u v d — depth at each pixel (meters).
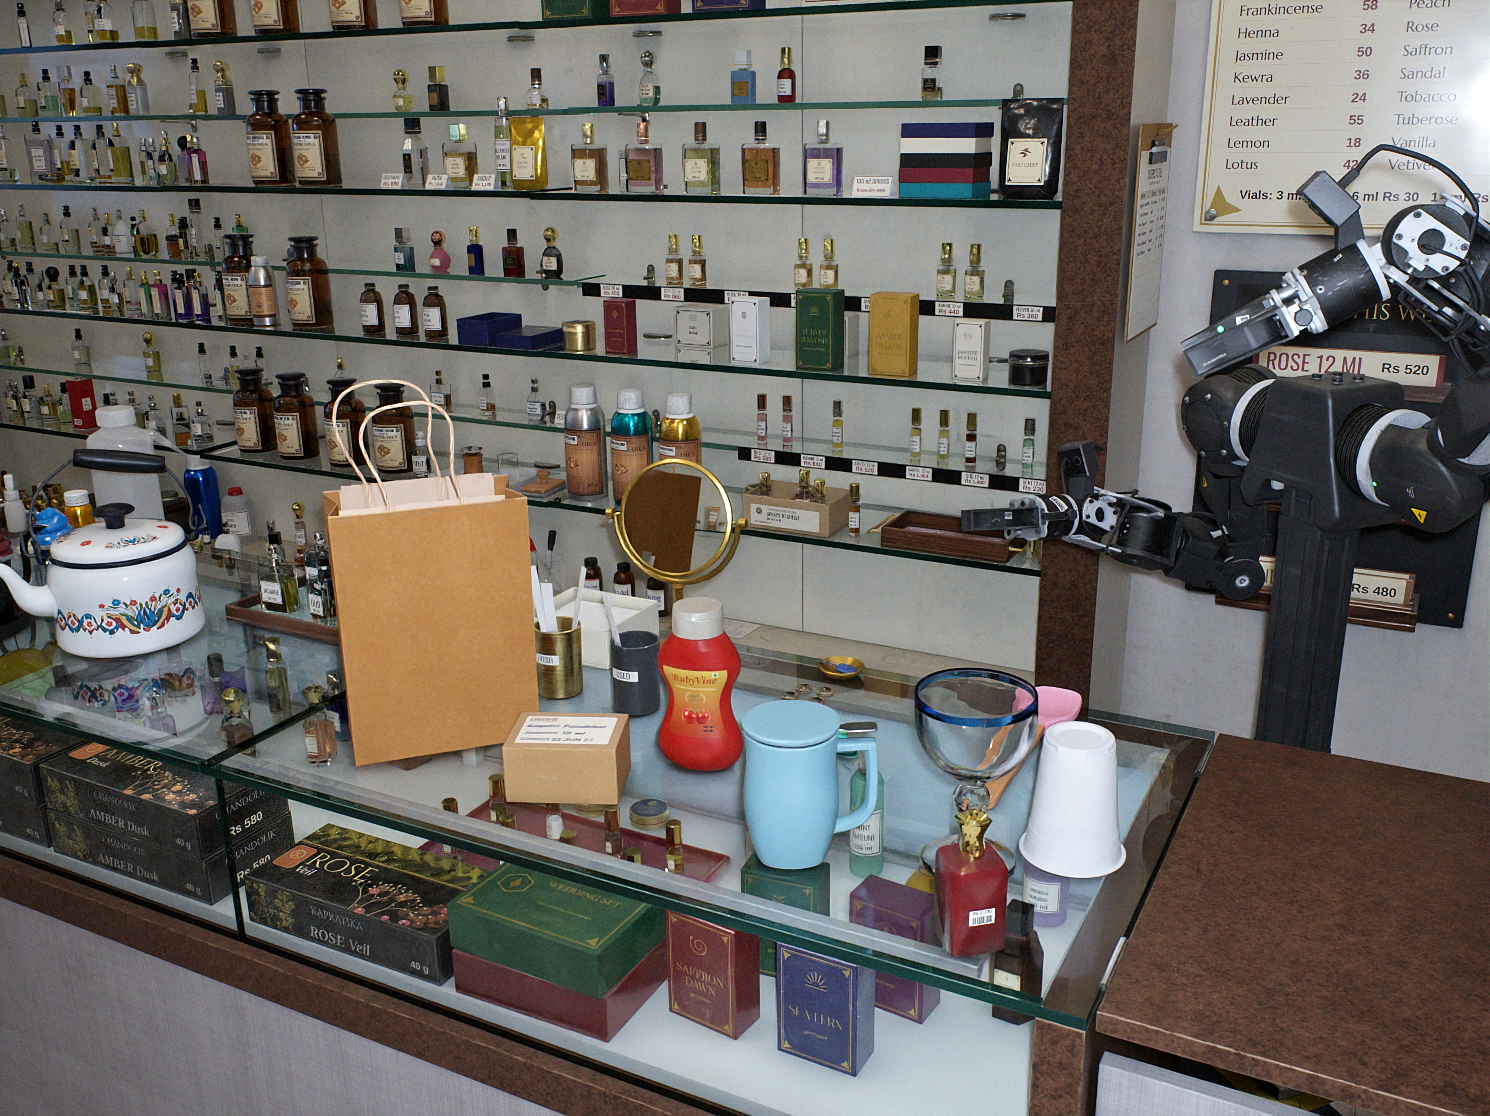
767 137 2.525
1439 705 2.255
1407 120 2.022
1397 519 1.493
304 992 1.482
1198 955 1.103
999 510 1.628
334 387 2.940
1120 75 1.958
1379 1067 0.971
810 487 2.540
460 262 2.942
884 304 2.265
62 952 1.707
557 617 1.628
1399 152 1.055
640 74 2.611
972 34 2.297
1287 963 1.091
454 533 1.404
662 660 1.393
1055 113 2.077
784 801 1.200
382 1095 1.477
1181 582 2.401
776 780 1.198
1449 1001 1.042
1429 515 1.361
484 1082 1.381
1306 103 2.078
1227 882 1.207
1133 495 1.711
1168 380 2.312
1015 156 2.110
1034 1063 1.059
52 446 3.791
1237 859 1.244
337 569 1.376
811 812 1.205
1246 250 2.196
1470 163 2.000
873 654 2.674
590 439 2.645
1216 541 1.767
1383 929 1.134
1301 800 1.348
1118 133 1.981
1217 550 1.708
